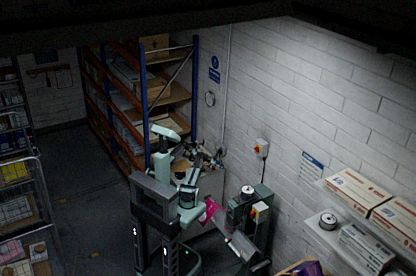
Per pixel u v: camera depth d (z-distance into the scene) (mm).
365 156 2304
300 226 3040
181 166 3758
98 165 5214
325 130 2533
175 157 3375
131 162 4747
